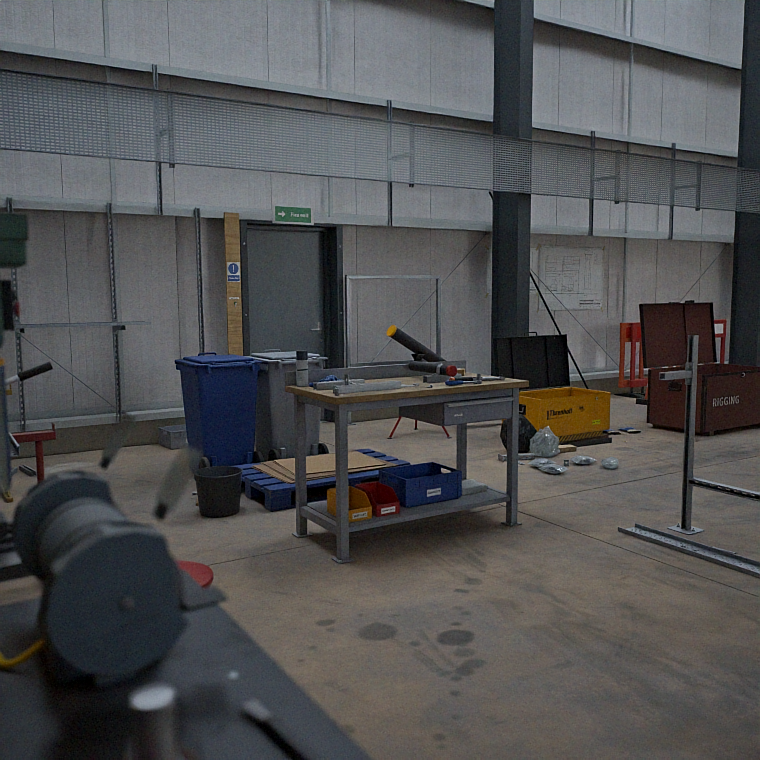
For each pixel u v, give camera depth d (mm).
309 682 2735
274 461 5610
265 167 6970
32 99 5914
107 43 6672
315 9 7800
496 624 3203
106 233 6925
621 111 10265
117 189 6941
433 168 8744
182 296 7346
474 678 2756
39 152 5972
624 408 9127
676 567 3854
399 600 3461
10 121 5848
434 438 7320
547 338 7642
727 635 3086
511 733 2410
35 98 5924
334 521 4069
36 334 6694
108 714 905
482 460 6343
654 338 7901
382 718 2500
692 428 4373
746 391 7575
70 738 856
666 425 7616
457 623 3215
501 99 8869
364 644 3029
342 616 3293
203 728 874
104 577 883
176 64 7117
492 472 5917
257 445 6204
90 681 983
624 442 7063
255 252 7745
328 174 7312
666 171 9860
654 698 2612
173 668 1015
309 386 4191
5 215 1343
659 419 7684
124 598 894
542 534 4391
